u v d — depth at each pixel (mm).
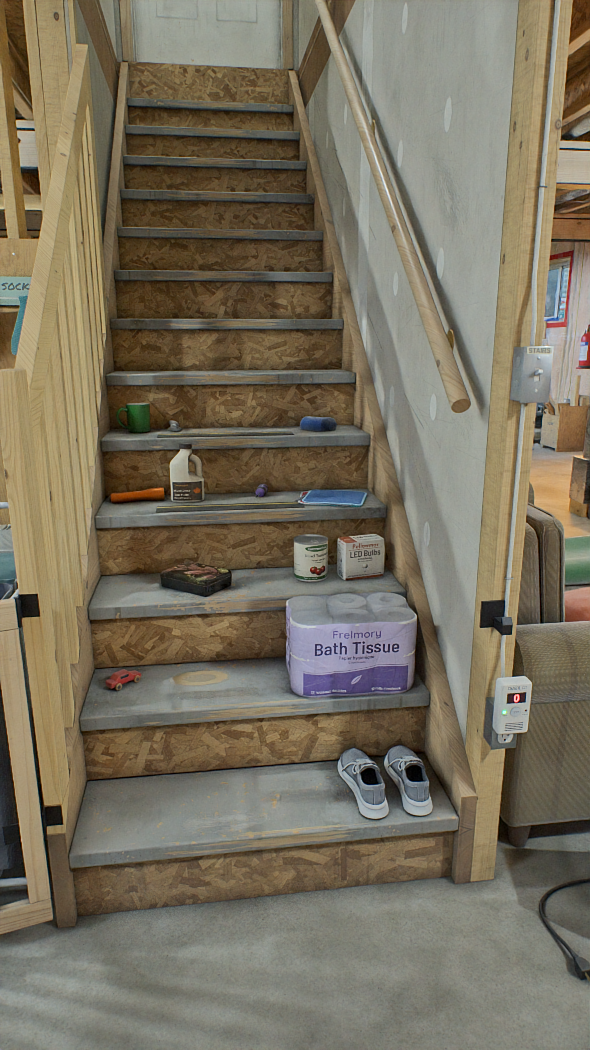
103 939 1524
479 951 1493
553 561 1729
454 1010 1362
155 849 1532
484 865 1671
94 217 2359
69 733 1618
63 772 1496
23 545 1314
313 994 1396
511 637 1512
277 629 1985
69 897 1535
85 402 2047
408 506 2067
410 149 1915
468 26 1488
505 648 1517
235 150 3595
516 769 1675
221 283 2851
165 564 2138
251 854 1602
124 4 3734
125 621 1916
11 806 1530
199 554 2144
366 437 2339
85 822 1607
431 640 1844
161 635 1941
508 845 1804
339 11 2828
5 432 1255
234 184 3418
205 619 1947
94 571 2009
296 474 2367
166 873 1584
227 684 1848
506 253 1349
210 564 2158
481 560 1532
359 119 2179
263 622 1973
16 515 1297
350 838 1596
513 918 1578
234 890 1622
